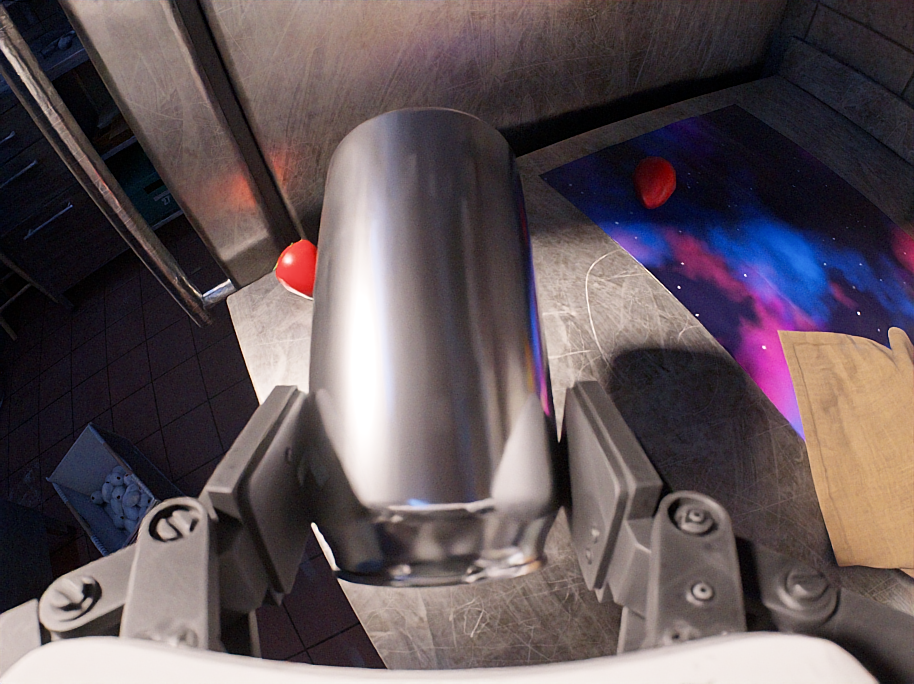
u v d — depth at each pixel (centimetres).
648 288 26.5
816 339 23.6
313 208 29.6
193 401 123.5
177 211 151.8
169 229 169.3
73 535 98.3
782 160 33.8
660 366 23.6
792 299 25.4
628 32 31.7
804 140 36.3
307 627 89.7
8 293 148.5
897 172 34.3
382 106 26.5
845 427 20.4
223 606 6.0
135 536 82.5
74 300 146.9
